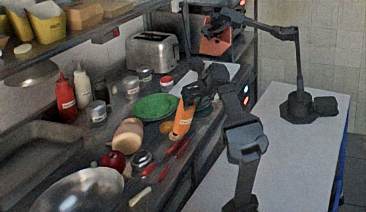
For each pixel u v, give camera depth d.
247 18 1.424
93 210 0.920
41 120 1.210
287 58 2.476
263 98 1.659
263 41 2.475
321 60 2.427
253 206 0.876
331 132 1.413
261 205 1.046
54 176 1.036
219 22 1.421
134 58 1.690
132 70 1.714
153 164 1.071
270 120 1.482
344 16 2.302
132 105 1.428
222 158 1.242
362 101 2.455
